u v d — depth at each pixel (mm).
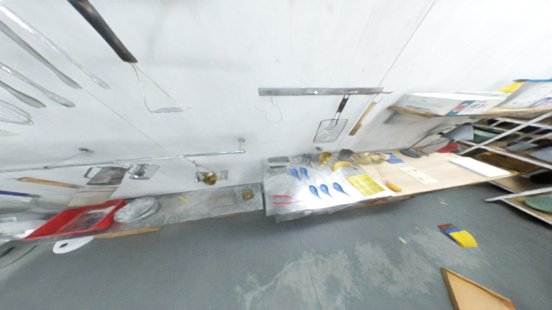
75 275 820
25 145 458
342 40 349
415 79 493
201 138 570
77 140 475
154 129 490
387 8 310
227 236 1029
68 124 420
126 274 826
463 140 1615
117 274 826
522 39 430
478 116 762
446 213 1219
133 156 595
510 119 1289
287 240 1006
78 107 382
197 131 533
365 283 797
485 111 499
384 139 849
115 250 940
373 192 571
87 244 973
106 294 749
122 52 219
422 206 1285
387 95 537
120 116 427
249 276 822
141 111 423
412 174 745
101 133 467
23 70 297
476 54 448
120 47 214
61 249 920
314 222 1134
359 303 726
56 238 739
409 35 365
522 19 378
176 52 314
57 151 502
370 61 409
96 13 184
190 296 745
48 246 960
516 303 730
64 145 484
